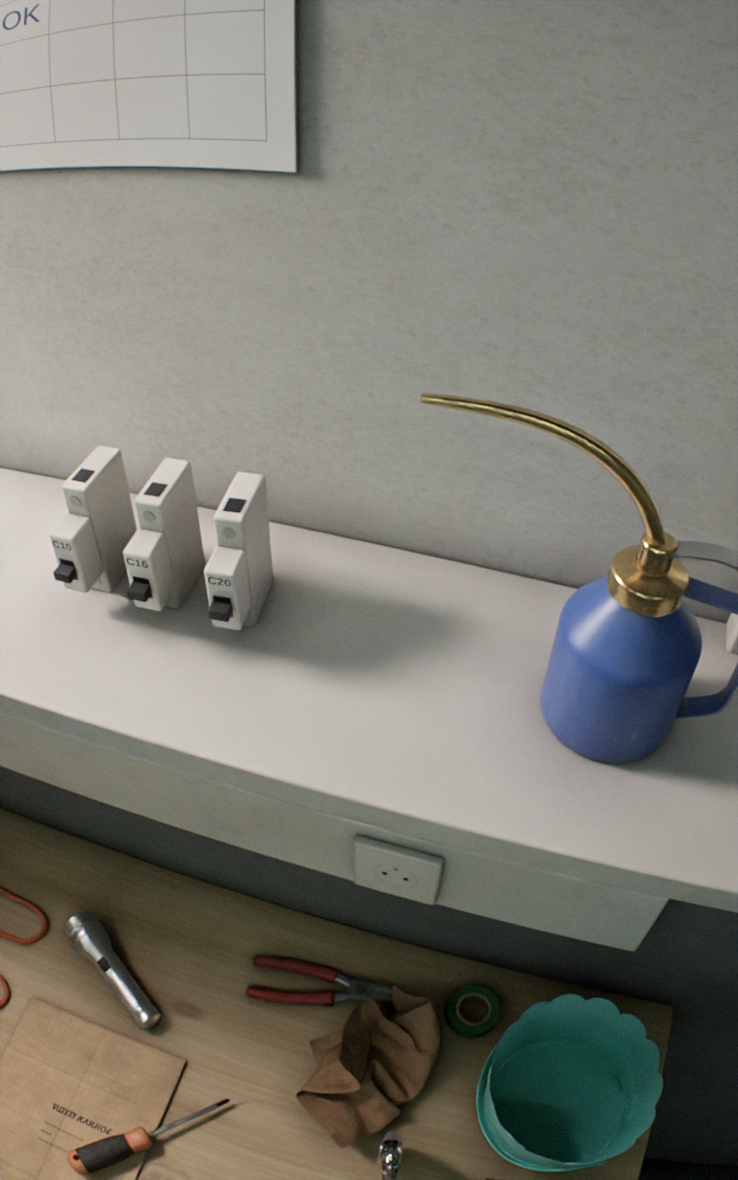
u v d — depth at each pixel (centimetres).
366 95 38.8
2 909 103.3
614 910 76.7
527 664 52.2
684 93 33.9
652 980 93.3
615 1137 84.0
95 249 49.6
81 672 51.0
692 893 42.6
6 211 49.0
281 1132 85.8
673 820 44.6
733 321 41.5
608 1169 82.1
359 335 49.1
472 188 41.0
